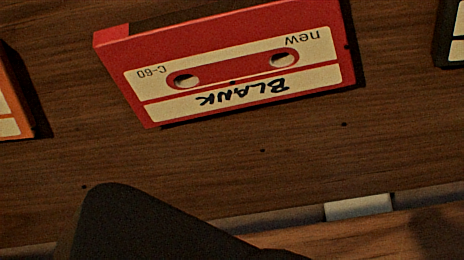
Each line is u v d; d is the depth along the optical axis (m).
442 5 0.307
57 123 0.358
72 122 0.359
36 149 0.375
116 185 0.056
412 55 0.344
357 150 0.409
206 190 0.428
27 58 0.315
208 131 0.379
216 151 0.395
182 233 0.057
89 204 0.053
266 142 0.393
